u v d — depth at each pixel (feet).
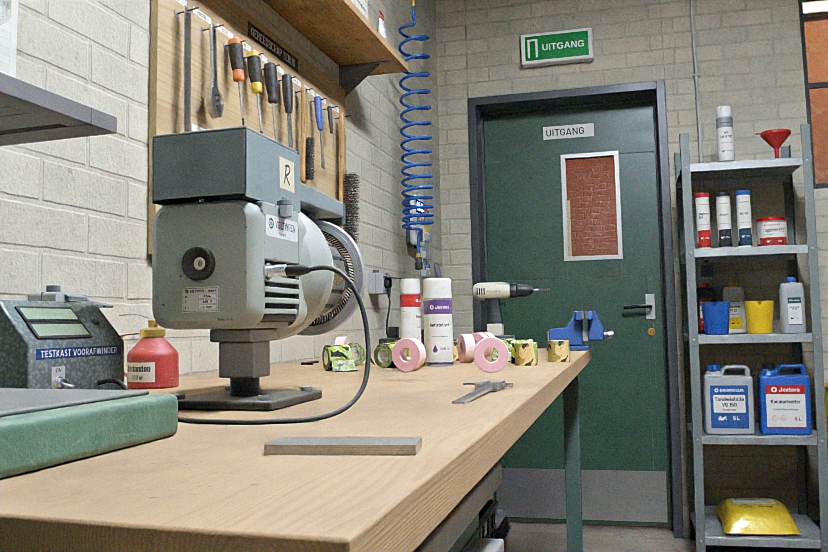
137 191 4.792
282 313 3.182
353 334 8.456
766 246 10.047
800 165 10.522
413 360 5.249
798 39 11.366
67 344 2.914
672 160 11.750
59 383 2.831
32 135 2.374
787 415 9.980
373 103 9.454
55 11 4.119
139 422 2.170
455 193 12.623
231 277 2.960
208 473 1.755
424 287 5.859
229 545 1.255
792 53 11.377
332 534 1.227
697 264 11.515
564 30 12.137
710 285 11.493
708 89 11.671
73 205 4.218
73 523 1.338
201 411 3.043
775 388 10.047
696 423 10.132
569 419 8.518
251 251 2.956
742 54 11.568
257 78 5.995
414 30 11.493
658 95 11.826
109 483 1.651
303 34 7.371
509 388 3.803
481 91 12.614
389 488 1.565
